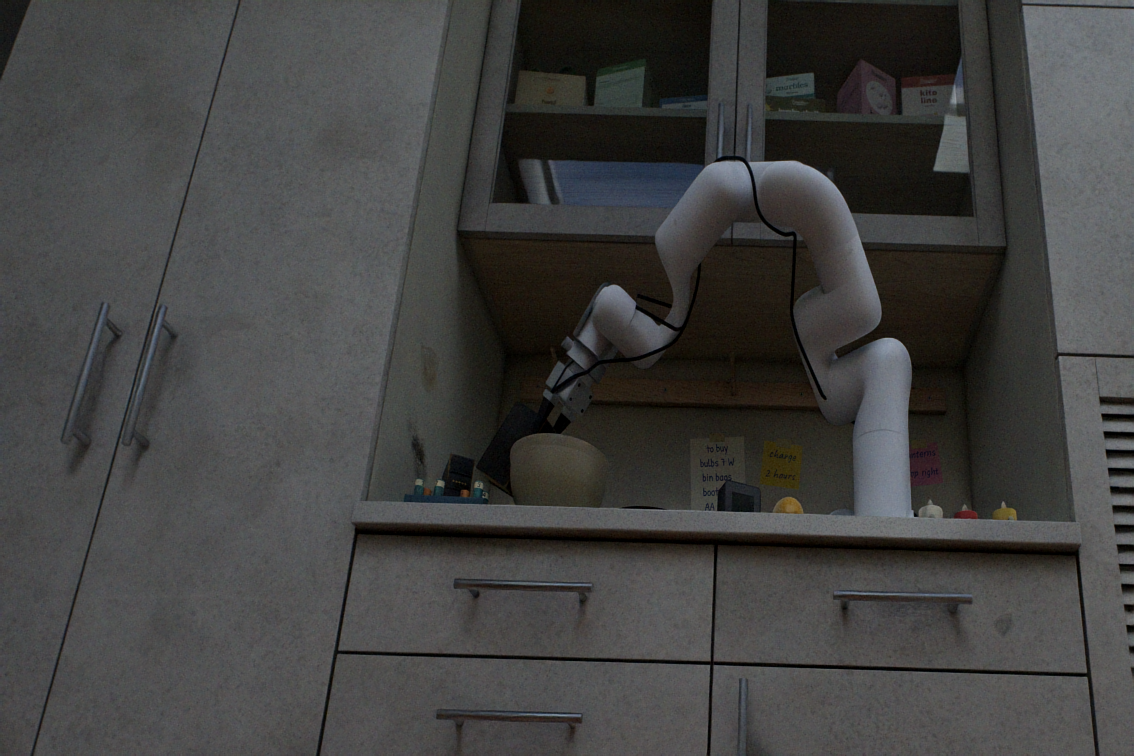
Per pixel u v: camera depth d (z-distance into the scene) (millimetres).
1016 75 1609
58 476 1278
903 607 1229
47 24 1550
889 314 1822
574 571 1240
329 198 1438
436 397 1558
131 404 1268
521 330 1902
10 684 1182
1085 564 1252
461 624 1214
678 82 2061
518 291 1787
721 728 1173
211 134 1477
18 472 1279
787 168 1328
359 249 1407
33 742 1159
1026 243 1527
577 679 1192
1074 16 1580
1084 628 1230
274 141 1473
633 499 1873
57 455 1288
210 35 1546
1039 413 1438
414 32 1552
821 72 2028
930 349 1925
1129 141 1492
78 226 1416
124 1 1569
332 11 1566
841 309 1393
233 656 1197
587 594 1230
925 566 1248
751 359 1975
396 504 1242
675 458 1904
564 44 1980
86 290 1378
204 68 1522
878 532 1237
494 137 1708
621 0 1884
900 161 1861
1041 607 1231
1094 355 1364
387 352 1353
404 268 1411
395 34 1550
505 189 1886
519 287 1776
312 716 1173
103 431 1301
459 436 1682
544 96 1844
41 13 1558
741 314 1835
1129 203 1451
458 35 1630
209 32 1548
